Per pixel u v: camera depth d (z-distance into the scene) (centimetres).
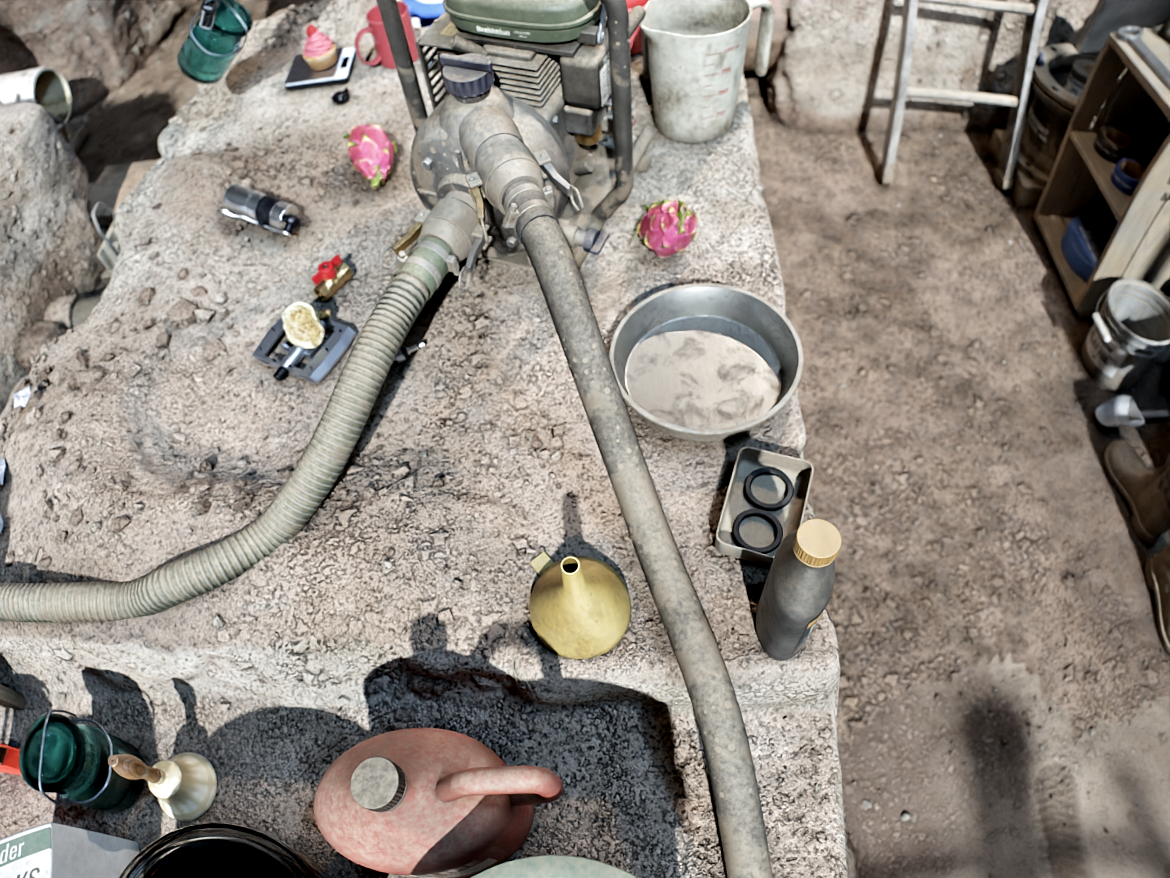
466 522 87.2
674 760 82.5
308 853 80.8
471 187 84.9
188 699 89.5
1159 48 168.2
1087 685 158.1
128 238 119.8
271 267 117.7
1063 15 223.6
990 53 234.0
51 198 184.6
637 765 82.6
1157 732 150.1
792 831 77.4
